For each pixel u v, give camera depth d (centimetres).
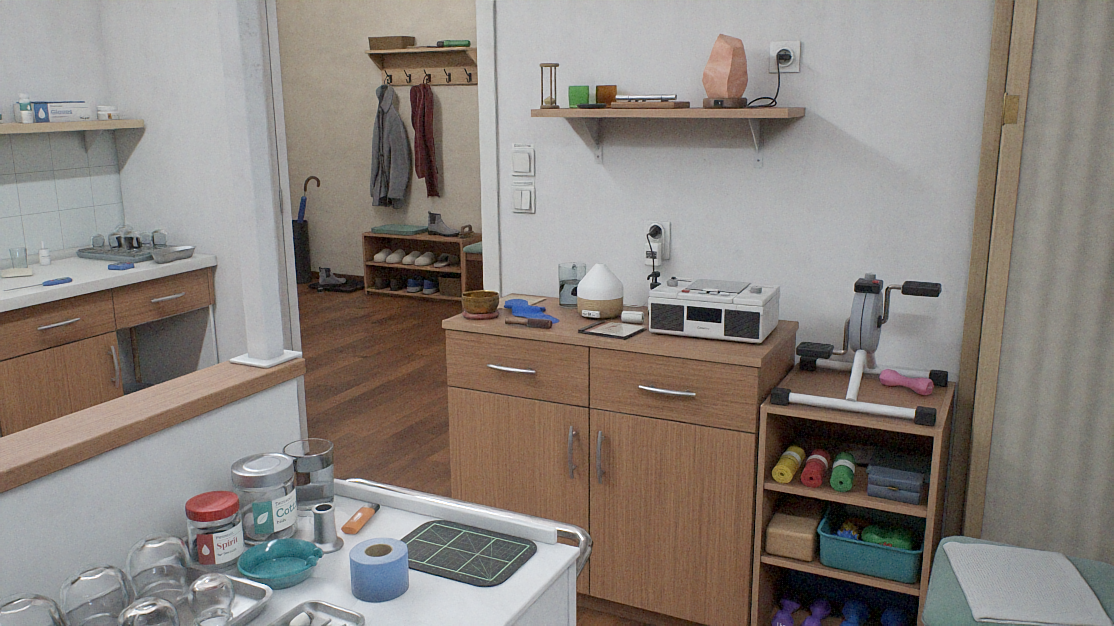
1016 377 215.9
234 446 134.9
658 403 239.2
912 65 233.6
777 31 246.7
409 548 123.5
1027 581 189.7
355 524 128.8
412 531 128.3
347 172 713.9
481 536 126.6
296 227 719.5
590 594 261.5
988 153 224.7
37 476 106.3
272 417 141.3
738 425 230.5
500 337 257.0
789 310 261.1
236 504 119.0
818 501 249.3
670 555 247.1
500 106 288.9
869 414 219.9
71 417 119.4
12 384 291.7
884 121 239.4
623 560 254.1
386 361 517.2
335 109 706.5
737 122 256.6
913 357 248.5
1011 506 221.9
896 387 239.4
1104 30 193.6
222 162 346.7
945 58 229.9
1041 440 216.1
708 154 262.2
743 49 241.5
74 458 110.3
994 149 223.9
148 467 121.6
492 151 291.9
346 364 512.3
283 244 360.0
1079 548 217.7
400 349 541.0
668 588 249.5
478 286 664.9
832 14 239.6
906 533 233.1
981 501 224.2
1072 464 213.9
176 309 346.0
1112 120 196.7
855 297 225.9
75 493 112.3
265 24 340.7
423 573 117.7
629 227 277.8
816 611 248.5
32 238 342.8
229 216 350.8
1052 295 209.0
